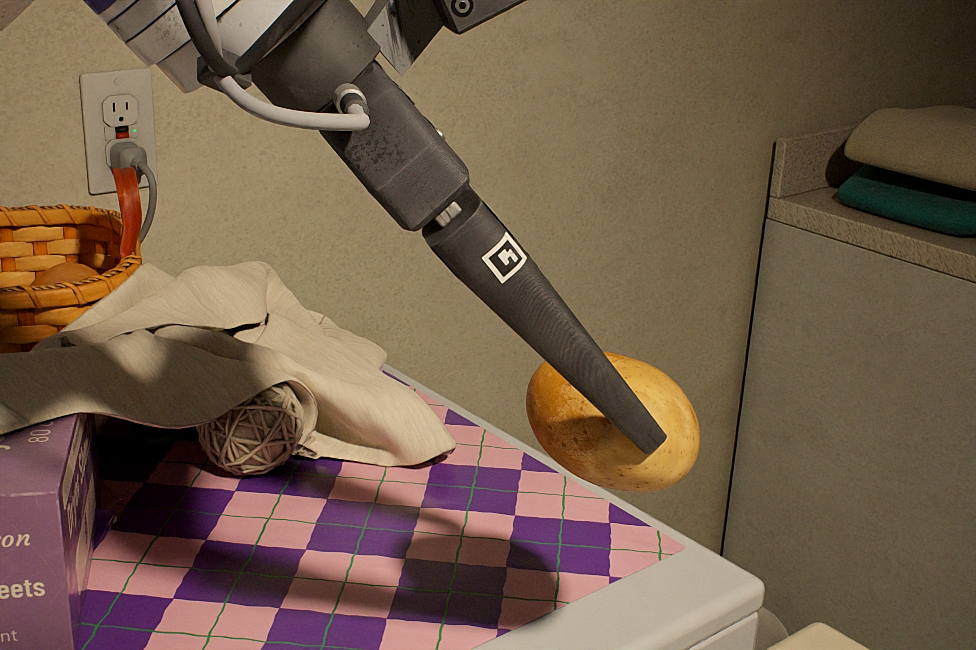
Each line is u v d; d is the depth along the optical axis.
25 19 1.076
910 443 1.726
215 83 0.427
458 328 1.528
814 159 1.843
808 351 1.831
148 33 0.432
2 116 1.090
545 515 0.793
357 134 0.447
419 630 0.673
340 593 0.703
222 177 1.250
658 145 1.659
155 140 1.186
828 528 1.872
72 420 0.672
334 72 0.459
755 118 1.775
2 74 1.079
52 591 0.620
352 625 0.675
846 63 1.875
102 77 1.132
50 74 1.105
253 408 0.796
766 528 1.971
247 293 0.950
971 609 1.704
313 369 0.889
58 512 0.604
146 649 0.649
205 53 0.399
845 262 1.747
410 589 0.710
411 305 1.466
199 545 0.744
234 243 1.283
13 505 0.598
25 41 1.082
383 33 0.471
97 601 0.686
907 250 1.665
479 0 0.453
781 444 1.910
